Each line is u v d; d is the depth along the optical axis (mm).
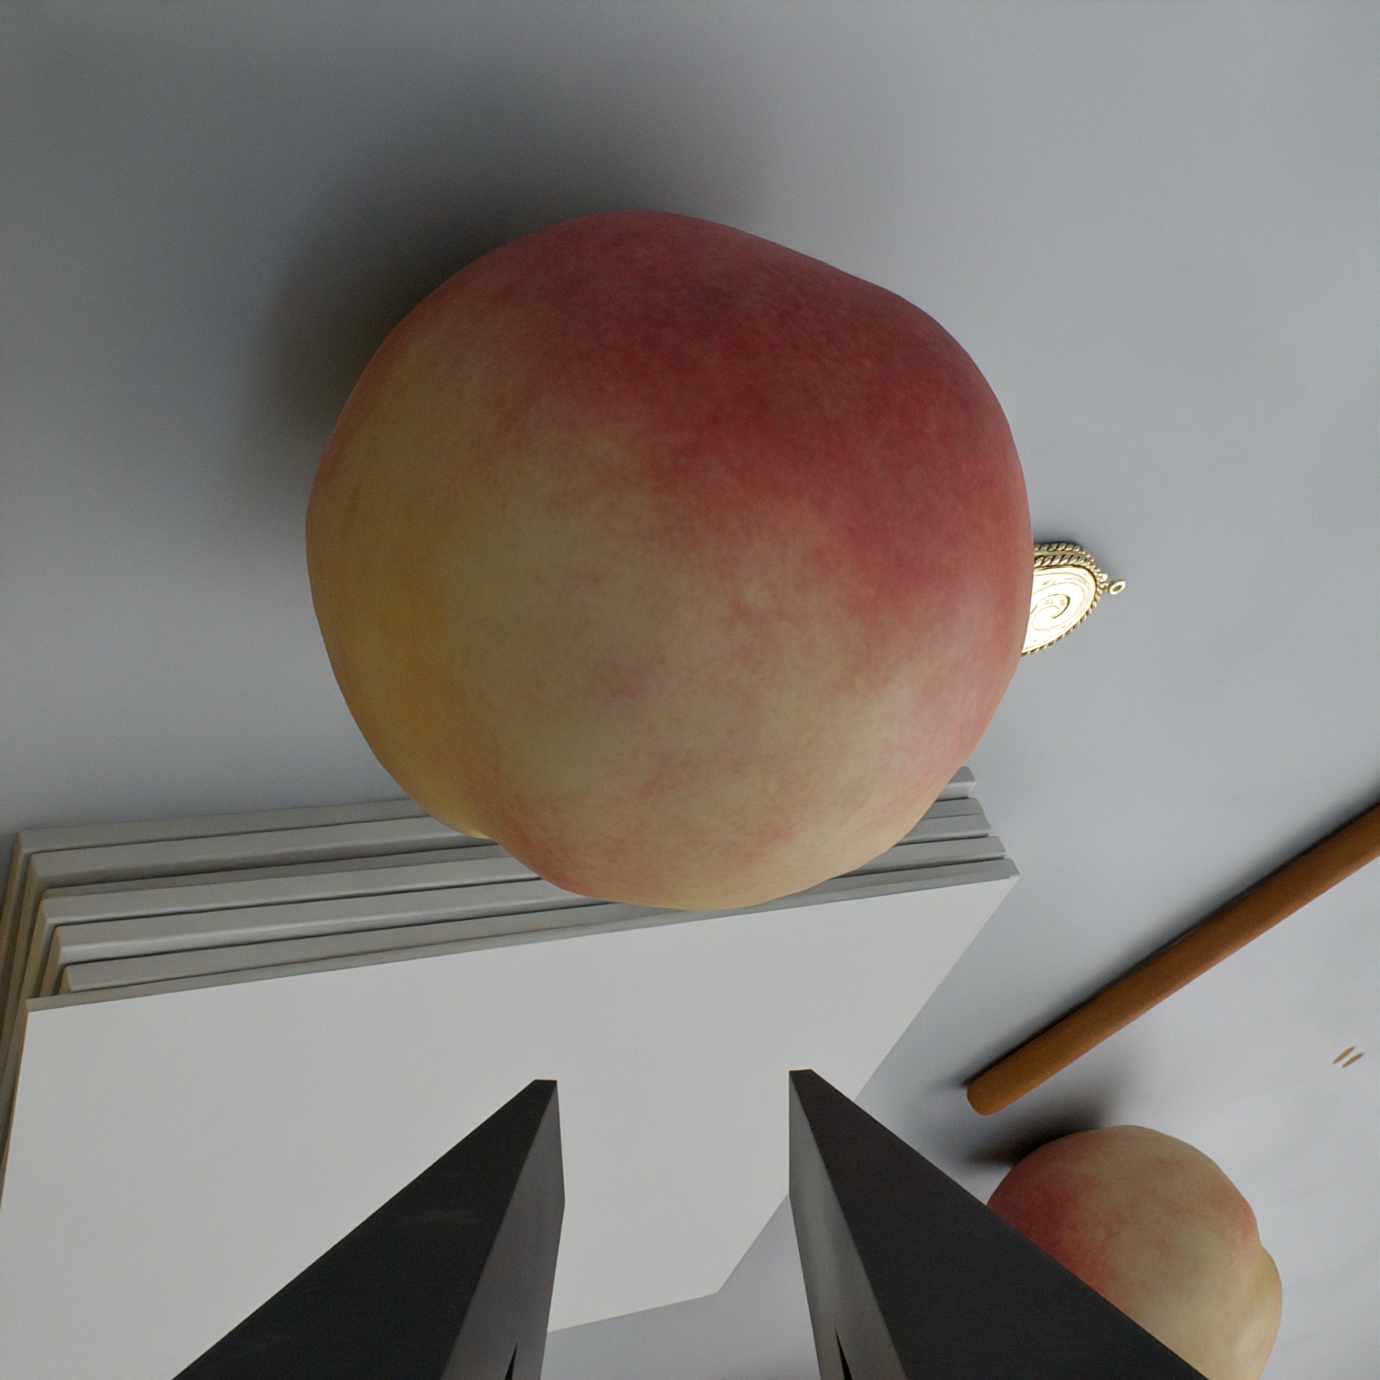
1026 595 220
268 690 289
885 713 203
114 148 212
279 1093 320
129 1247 344
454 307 214
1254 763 419
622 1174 394
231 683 285
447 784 216
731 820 204
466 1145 124
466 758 209
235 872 304
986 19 240
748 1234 444
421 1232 114
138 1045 294
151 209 219
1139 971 478
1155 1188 512
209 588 269
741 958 340
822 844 212
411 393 211
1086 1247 506
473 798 213
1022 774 387
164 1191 332
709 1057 366
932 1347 100
